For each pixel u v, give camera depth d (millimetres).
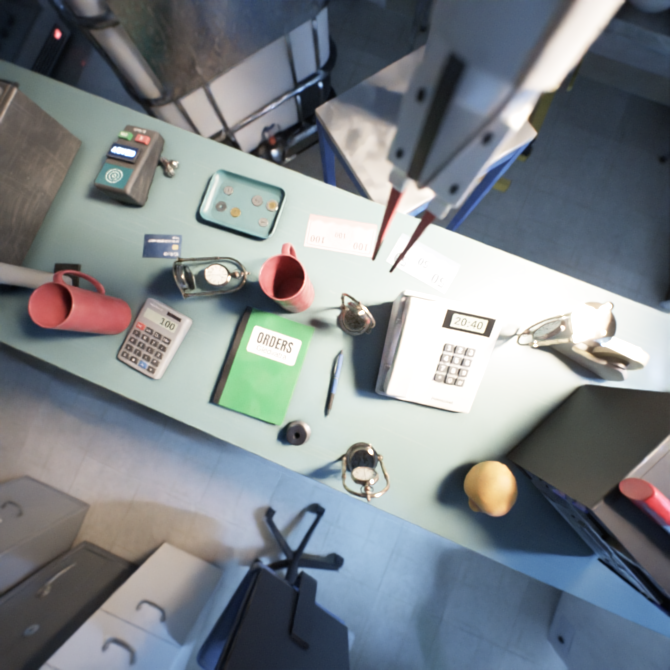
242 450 1318
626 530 270
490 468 376
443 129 132
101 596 1111
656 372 428
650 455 275
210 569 1225
